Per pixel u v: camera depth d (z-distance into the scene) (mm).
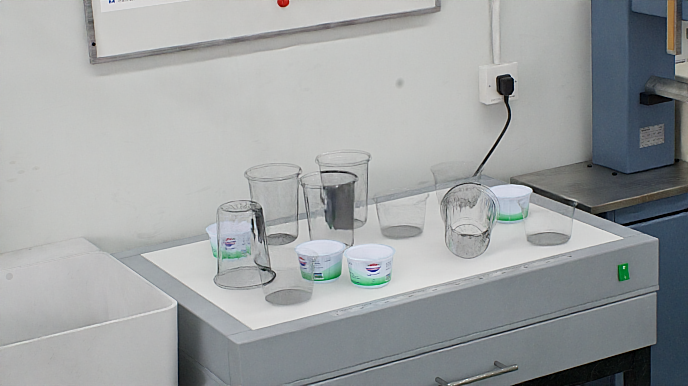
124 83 3069
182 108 3142
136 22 3037
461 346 2824
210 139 3188
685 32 3744
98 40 3007
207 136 3183
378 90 3359
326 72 3286
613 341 3001
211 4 3106
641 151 3509
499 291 2838
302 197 3325
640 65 3452
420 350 2780
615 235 3032
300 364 2662
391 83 3371
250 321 2690
